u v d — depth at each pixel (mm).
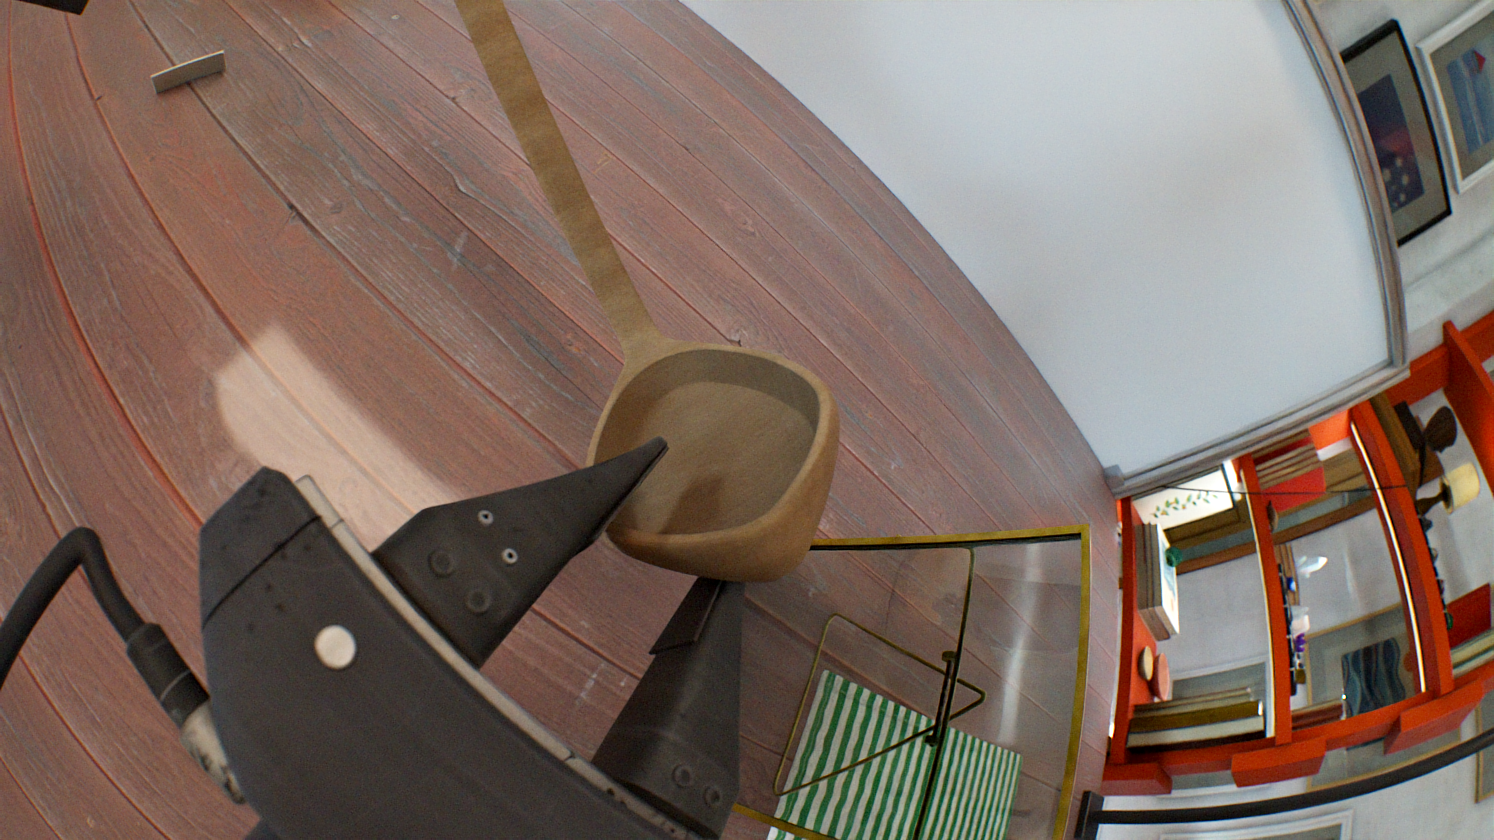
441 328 230
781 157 470
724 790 84
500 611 74
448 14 297
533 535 87
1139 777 791
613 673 220
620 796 76
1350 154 238
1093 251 518
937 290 555
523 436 238
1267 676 1262
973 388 519
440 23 290
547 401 252
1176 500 1279
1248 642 1468
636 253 321
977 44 420
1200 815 282
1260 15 226
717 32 517
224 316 160
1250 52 261
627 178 341
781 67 528
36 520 65
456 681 58
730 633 112
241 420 156
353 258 210
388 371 207
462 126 275
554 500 95
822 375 380
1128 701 950
